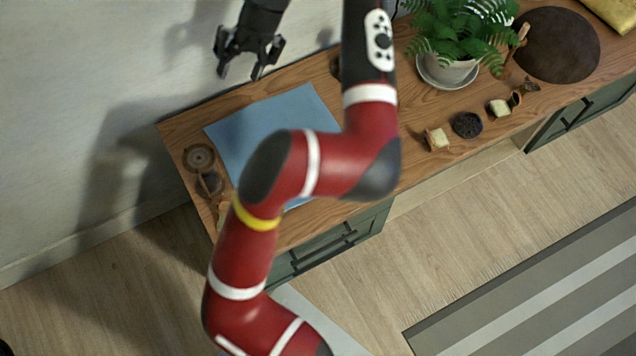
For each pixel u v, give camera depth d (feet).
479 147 4.493
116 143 4.525
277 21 3.209
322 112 4.545
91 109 4.013
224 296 3.153
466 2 4.263
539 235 5.995
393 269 5.799
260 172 2.587
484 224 6.027
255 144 4.412
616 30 4.898
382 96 2.830
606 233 6.009
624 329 5.606
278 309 3.388
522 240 5.967
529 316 5.630
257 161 2.603
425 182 5.889
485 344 5.507
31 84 3.518
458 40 4.100
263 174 2.578
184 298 5.617
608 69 4.817
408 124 4.542
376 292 5.698
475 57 3.991
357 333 5.530
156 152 4.949
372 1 2.957
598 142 6.472
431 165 4.401
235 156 4.368
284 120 4.509
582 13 5.055
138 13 3.466
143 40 3.687
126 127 4.409
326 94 4.633
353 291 5.695
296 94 4.606
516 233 5.997
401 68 4.759
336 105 4.594
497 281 5.764
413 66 4.771
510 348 5.499
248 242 2.828
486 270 5.824
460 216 6.056
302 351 3.235
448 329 5.555
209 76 4.390
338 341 5.454
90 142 4.338
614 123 6.580
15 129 3.791
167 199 5.740
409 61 4.790
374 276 5.764
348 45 2.937
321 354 3.279
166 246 5.826
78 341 5.422
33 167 4.244
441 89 4.667
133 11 3.432
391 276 5.769
